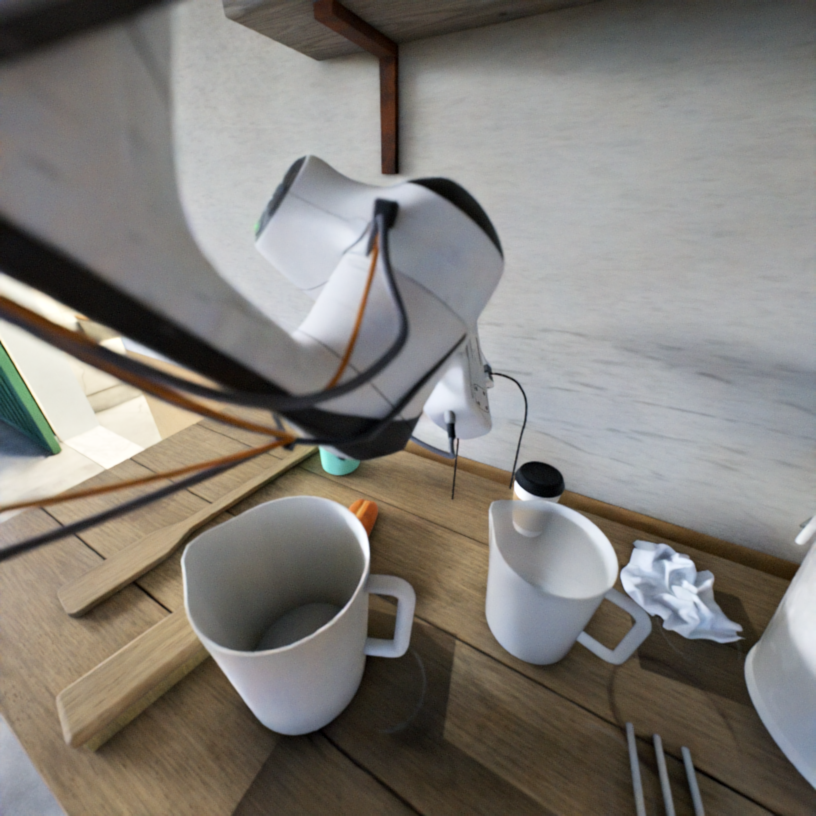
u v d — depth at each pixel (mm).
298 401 134
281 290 726
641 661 380
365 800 291
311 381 157
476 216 190
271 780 301
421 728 332
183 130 668
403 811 286
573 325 490
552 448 587
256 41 529
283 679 256
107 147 70
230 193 680
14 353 1874
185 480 163
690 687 360
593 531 372
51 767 308
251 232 697
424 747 320
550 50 382
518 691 357
